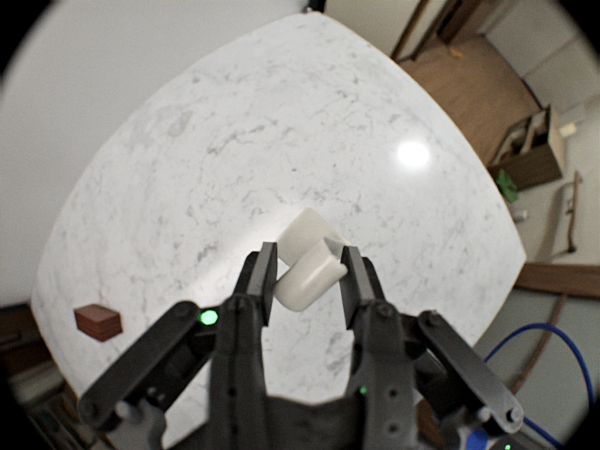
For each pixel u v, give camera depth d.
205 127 0.321
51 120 0.139
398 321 0.060
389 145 0.338
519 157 0.839
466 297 0.327
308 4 0.341
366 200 0.327
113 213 0.297
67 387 0.732
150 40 0.205
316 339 0.305
